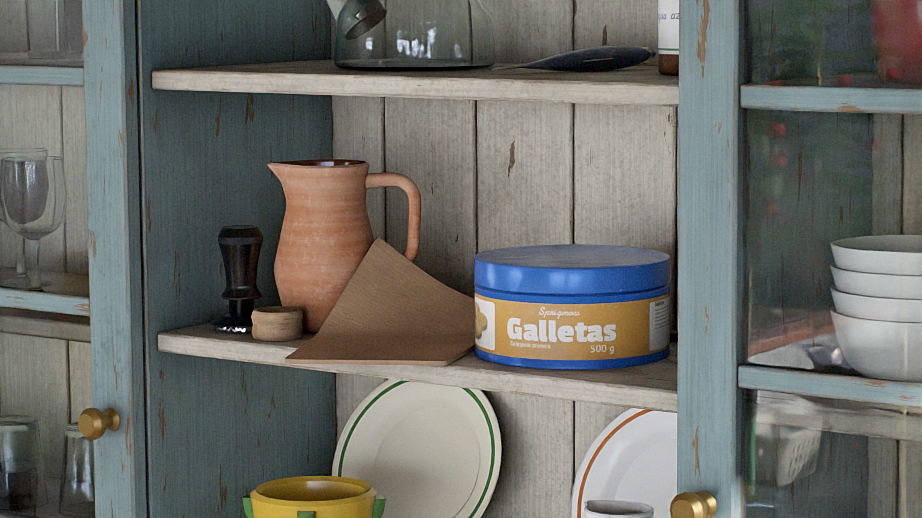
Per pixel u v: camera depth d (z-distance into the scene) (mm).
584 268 1977
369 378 2408
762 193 1895
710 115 1799
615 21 2195
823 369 1979
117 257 2176
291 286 2181
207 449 2275
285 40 2331
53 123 2631
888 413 1784
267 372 2341
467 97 1971
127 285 2173
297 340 2152
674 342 2125
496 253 2087
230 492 2307
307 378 2393
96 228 2188
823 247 1990
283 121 2336
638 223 2203
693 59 1803
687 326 1830
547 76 1991
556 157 2248
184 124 2218
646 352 2011
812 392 1777
